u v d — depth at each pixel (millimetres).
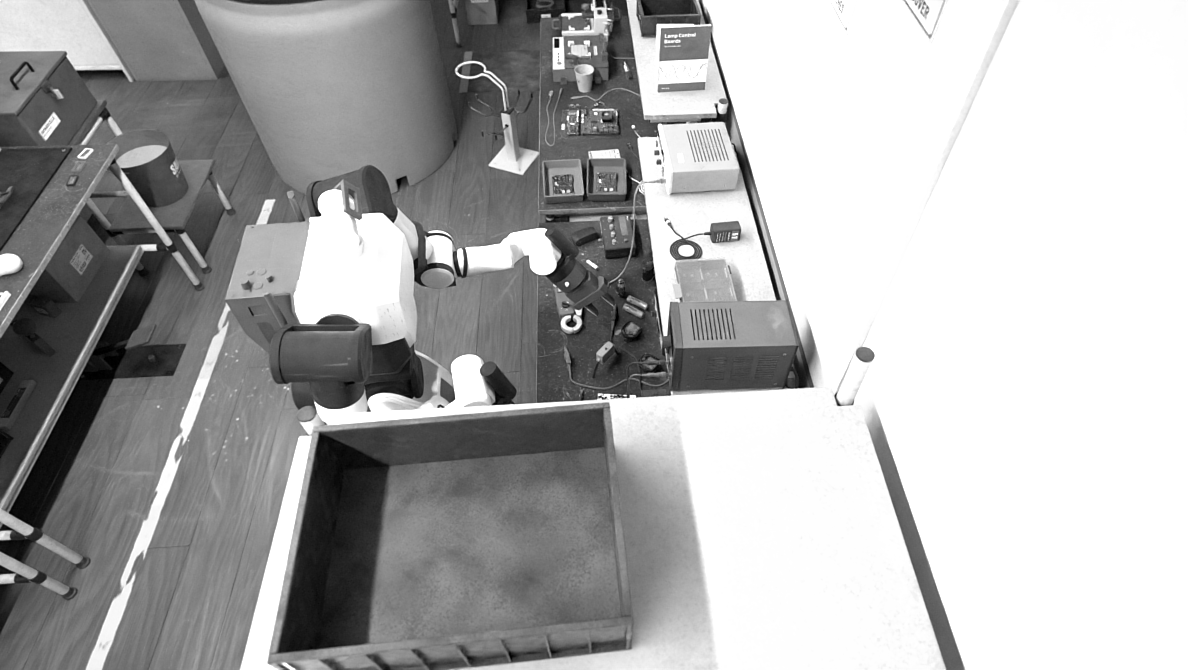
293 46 2812
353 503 981
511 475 1013
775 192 1700
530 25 4560
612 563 935
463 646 800
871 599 918
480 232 3330
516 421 961
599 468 1023
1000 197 777
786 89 1564
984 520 840
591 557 939
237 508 2436
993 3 771
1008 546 792
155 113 3883
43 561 2308
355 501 983
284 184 3525
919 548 1017
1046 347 710
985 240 811
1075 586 682
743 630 891
